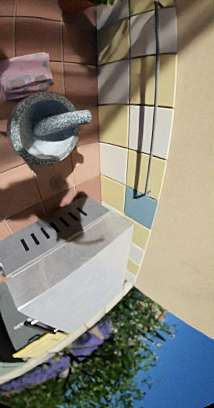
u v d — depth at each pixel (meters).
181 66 0.259
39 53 0.267
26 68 0.265
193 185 0.392
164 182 0.465
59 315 0.400
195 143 0.337
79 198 0.620
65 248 0.410
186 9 0.146
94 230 0.471
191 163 0.370
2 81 0.243
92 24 0.308
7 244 0.406
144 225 0.607
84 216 0.527
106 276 0.529
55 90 0.373
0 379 0.632
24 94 0.310
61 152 0.361
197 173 0.368
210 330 0.533
